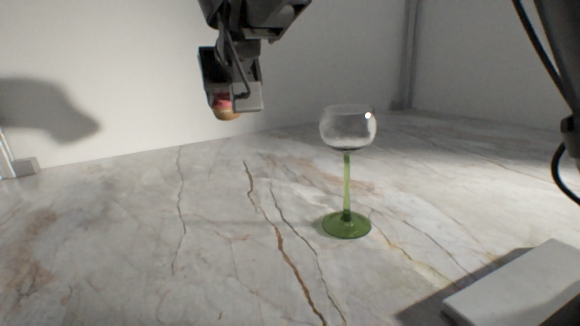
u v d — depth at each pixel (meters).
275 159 0.701
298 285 0.315
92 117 0.752
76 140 0.751
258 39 0.405
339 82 1.052
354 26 1.011
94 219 0.477
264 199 0.508
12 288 0.336
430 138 0.788
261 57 0.900
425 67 1.100
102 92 0.745
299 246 0.378
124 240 0.414
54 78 0.695
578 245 0.349
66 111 0.724
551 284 0.277
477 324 0.243
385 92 1.162
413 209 0.448
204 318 0.281
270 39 0.413
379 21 1.050
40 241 0.425
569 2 0.176
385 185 0.533
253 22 0.359
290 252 0.368
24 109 0.687
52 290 0.329
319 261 0.349
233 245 0.388
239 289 0.314
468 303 0.263
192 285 0.324
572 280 0.281
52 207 0.527
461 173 0.563
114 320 0.285
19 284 0.341
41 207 0.530
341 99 1.078
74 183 0.630
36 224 0.472
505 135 0.774
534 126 0.821
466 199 0.468
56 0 0.656
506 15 0.826
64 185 0.623
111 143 0.789
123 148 0.805
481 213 0.427
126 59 0.747
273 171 0.629
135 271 0.351
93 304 0.306
